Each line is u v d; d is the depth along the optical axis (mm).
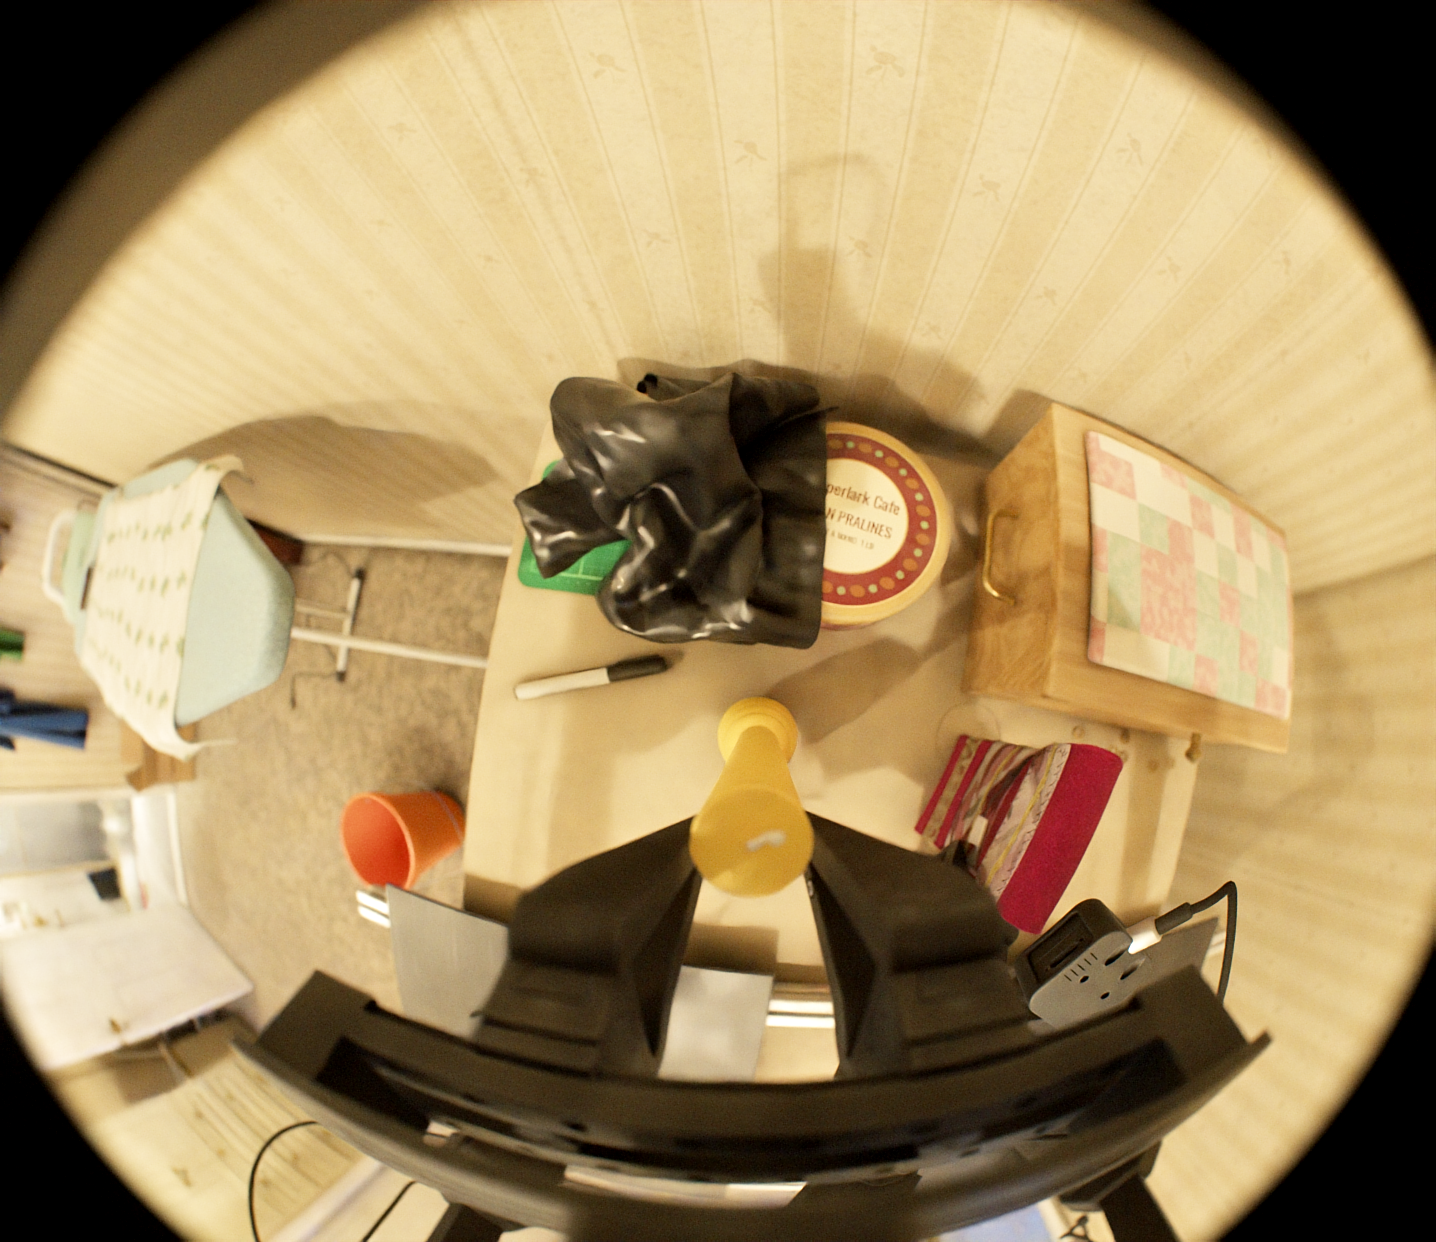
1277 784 350
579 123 137
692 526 315
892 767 355
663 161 165
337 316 281
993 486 338
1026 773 214
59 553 643
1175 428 241
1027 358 255
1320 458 139
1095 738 331
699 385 347
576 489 321
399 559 1260
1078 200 114
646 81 111
